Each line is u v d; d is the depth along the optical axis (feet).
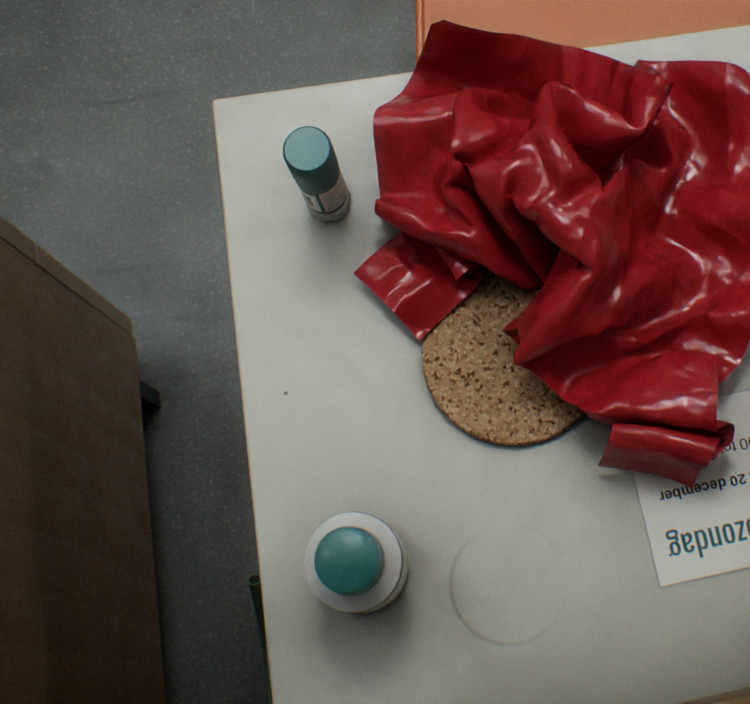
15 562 3.317
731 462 2.603
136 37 5.427
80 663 3.708
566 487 2.599
